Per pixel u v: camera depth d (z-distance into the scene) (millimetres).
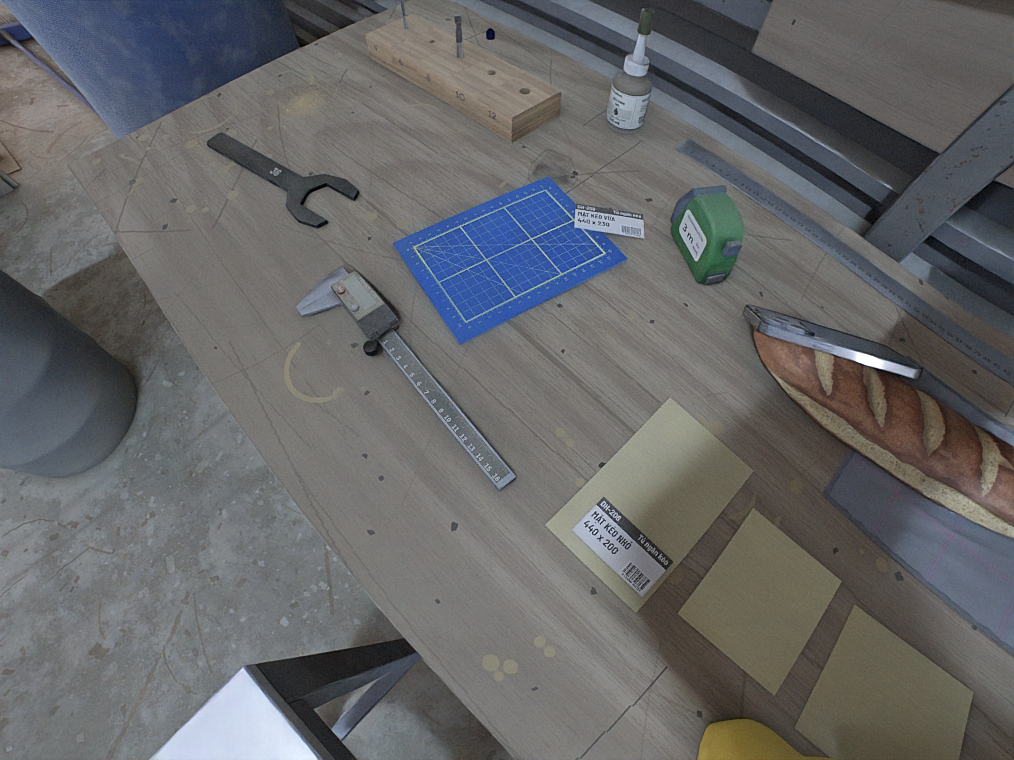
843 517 365
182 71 771
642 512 368
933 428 347
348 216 498
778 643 324
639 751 296
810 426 401
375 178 524
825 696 308
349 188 509
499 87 545
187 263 473
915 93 407
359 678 468
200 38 753
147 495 1201
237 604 1091
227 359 424
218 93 608
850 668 315
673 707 308
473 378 418
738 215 417
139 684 1004
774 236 496
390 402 407
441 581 346
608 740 299
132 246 485
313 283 460
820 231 501
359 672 455
